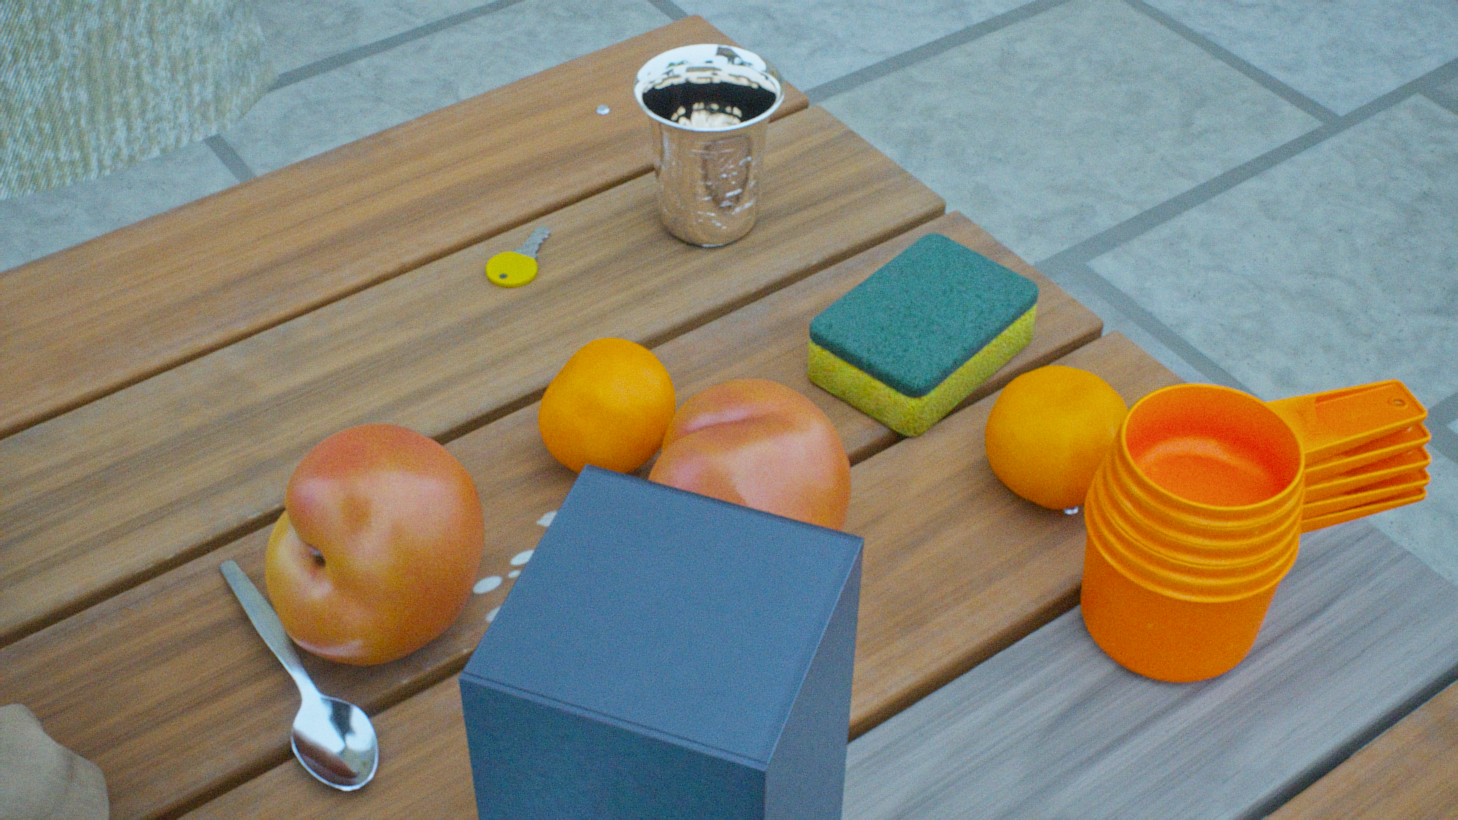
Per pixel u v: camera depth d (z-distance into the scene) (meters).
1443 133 2.276
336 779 0.684
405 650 0.701
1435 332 2.005
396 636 0.689
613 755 0.506
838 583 0.533
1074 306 0.891
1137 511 0.674
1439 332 2.005
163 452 0.813
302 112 2.292
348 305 0.887
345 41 2.410
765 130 0.888
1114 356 0.864
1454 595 0.759
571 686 0.506
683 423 0.741
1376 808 0.683
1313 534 0.783
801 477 0.715
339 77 2.349
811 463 0.720
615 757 0.506
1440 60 2.397
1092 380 0.775
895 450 0.818
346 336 0.870
